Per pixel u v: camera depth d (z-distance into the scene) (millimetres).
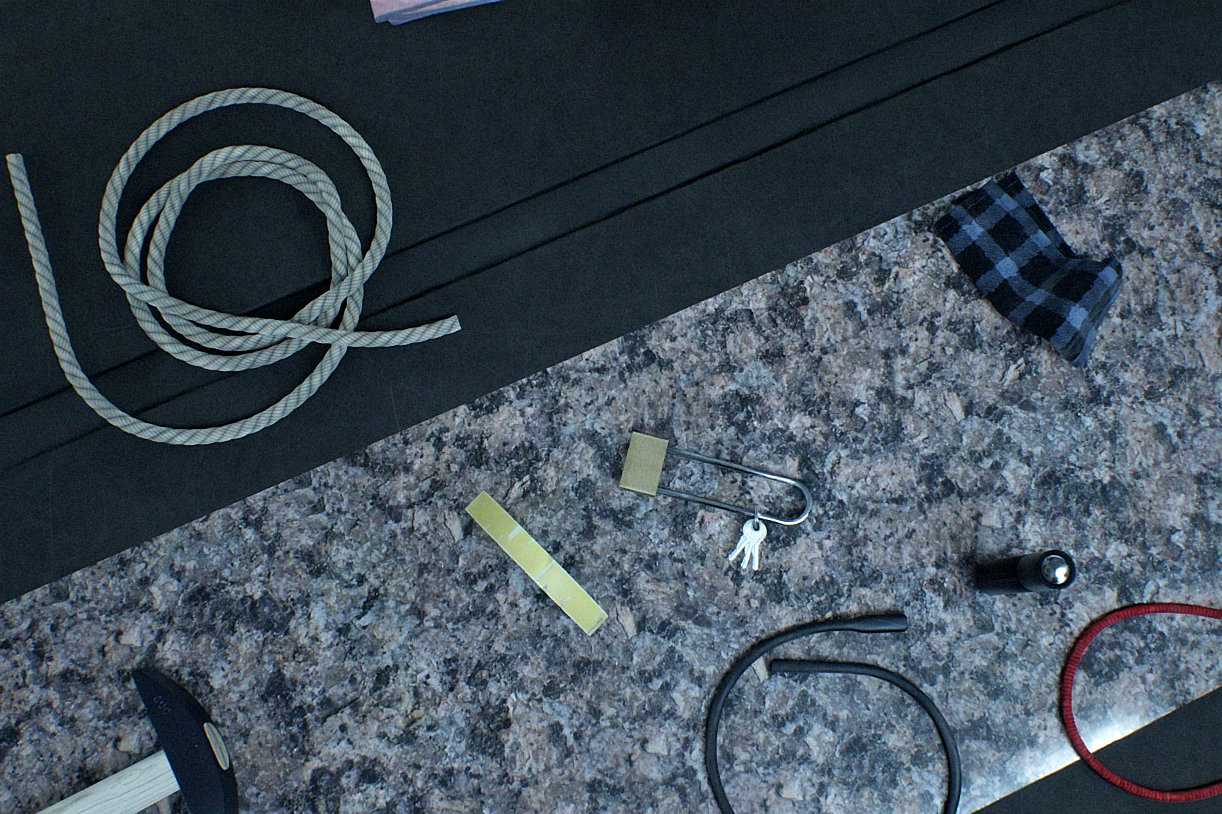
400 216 875
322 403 843
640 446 825
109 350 849
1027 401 850
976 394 850
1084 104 903
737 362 853
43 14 907
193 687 798
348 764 789
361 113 892
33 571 814
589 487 831
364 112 893
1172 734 801
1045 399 850
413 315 858
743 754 793
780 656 808
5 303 856
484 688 800
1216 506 835
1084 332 840
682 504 830
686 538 824
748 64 906
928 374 853
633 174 894
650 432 841
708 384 849
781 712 800
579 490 831
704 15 915
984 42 922
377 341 835
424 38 907
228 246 868
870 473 836
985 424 846
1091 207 883
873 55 918
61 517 823
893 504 832
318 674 801
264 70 899
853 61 910
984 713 802
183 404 841
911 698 803
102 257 849
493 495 829
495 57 904
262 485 830
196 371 855
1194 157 893
